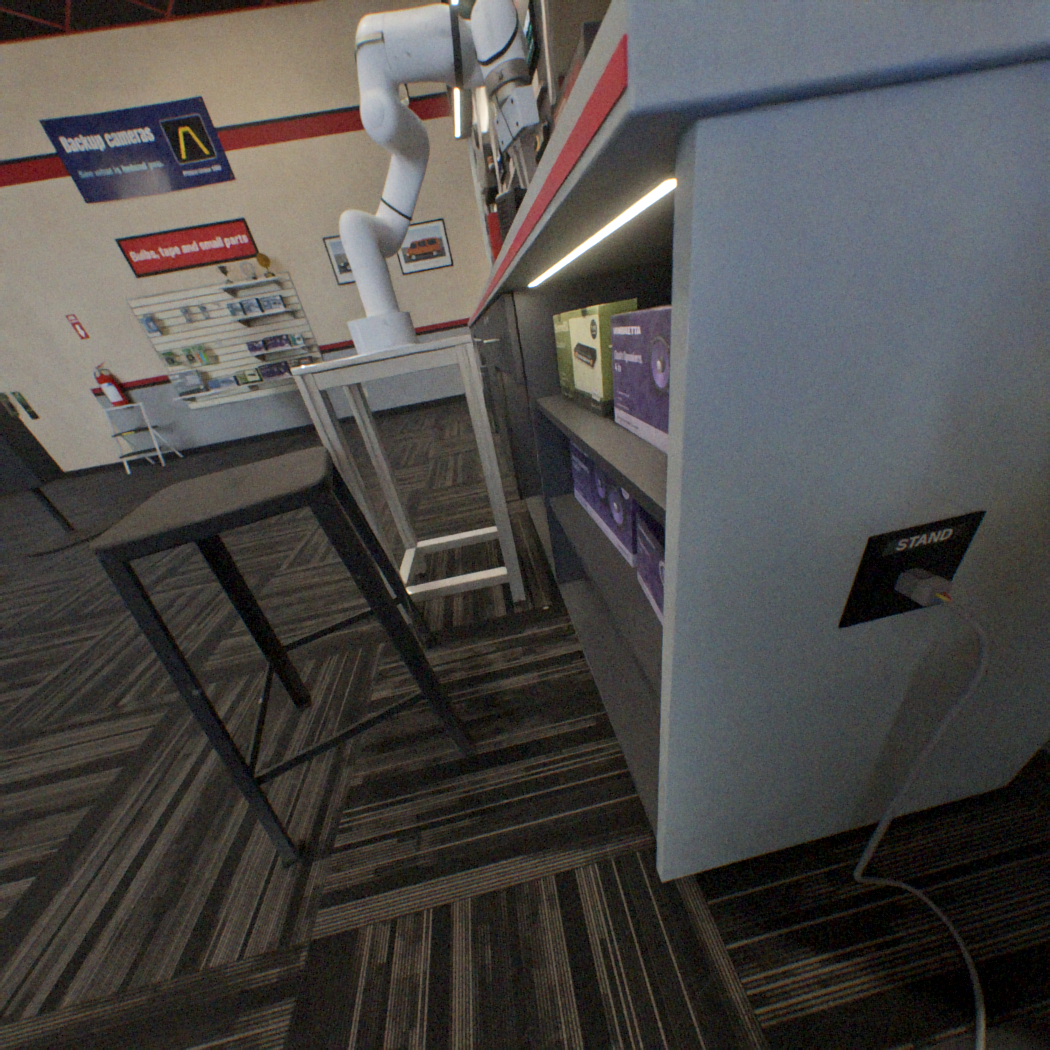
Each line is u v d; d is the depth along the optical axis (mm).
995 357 226
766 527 261
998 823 542
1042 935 450
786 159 165
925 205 182
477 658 985
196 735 919
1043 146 177
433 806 689
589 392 607
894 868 520
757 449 231
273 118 3524
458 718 736
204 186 3665
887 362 217
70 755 930
